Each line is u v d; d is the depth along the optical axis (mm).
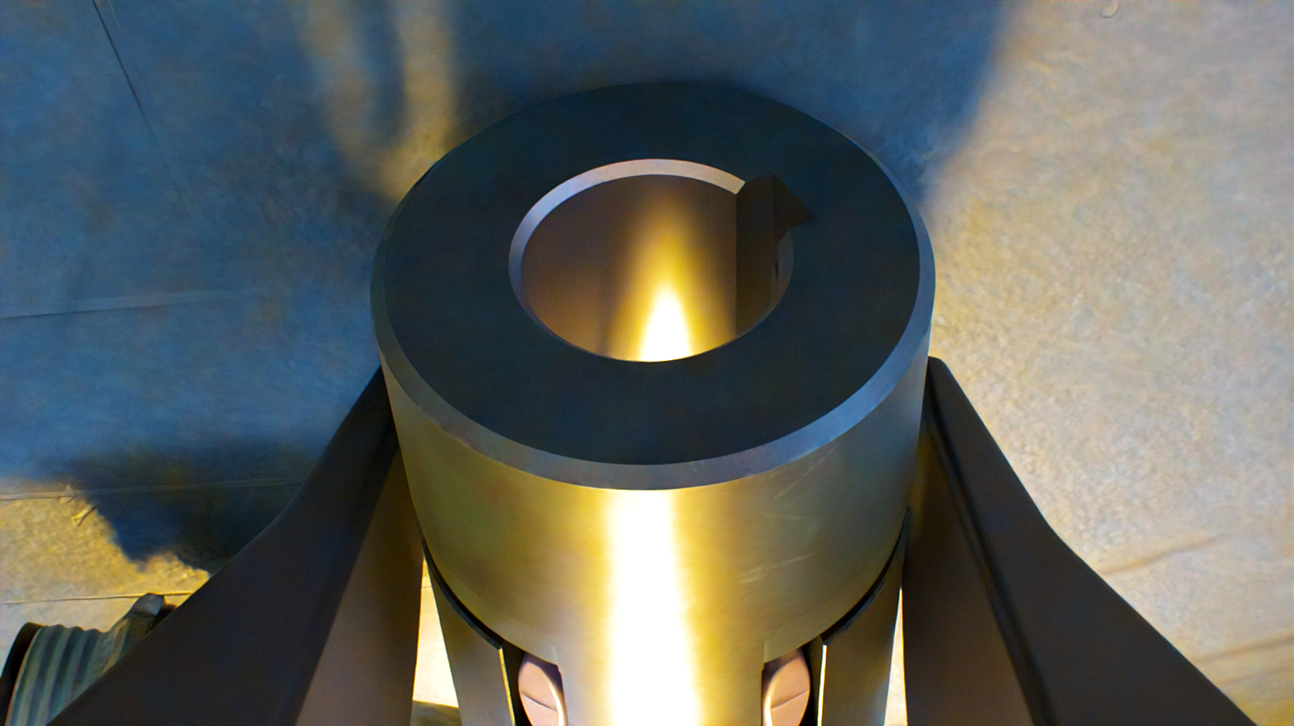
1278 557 194
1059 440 180
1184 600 200
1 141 151
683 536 123
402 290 130
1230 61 144
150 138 151
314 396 176
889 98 147
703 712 140
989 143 150
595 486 119
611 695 139
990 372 172
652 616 130
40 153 152
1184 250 160
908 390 127
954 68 144
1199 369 171
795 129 140
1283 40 142
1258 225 157
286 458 183
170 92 147
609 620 131
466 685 154
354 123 149
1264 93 146
